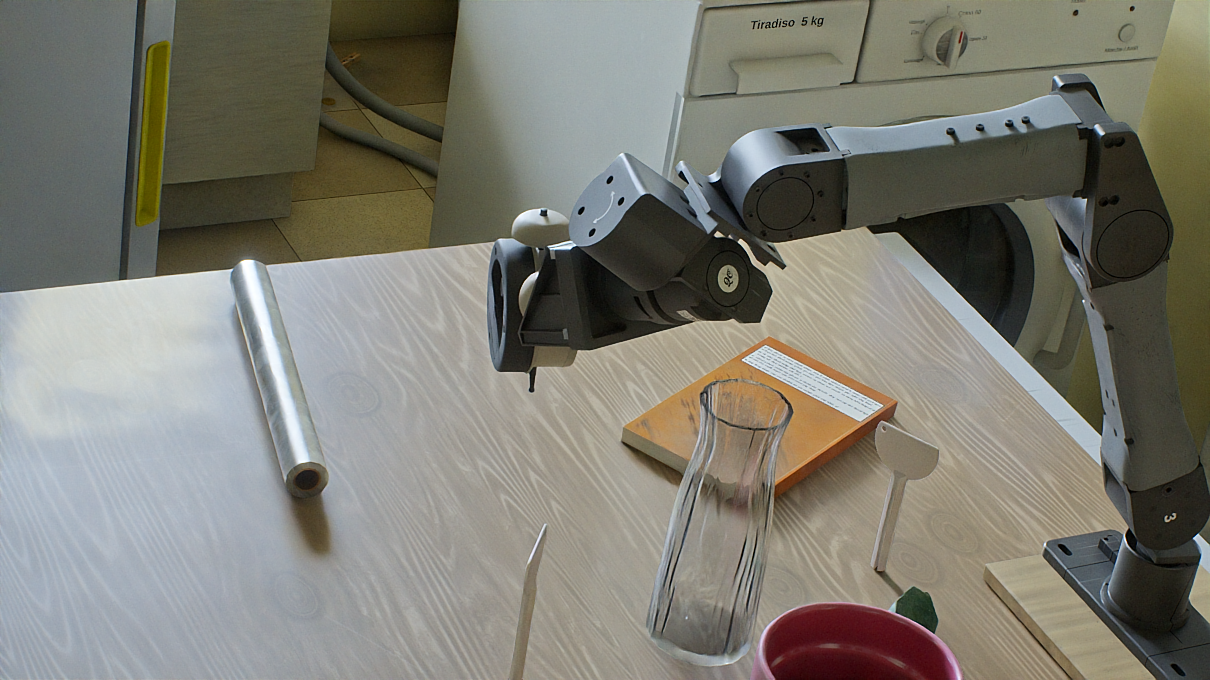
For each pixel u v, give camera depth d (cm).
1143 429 202.9
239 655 198.1
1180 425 203.7
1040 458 236.5
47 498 210.5
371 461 221.2
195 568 205.9
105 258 282.8
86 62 268.1
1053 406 244.7
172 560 206.3
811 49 282.7
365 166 411.2
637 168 183.2
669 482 225.0
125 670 194.8
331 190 403.5
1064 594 217.3
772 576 216.1
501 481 221.5
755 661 187.0
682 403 232.6
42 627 197.4
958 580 219.4
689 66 278.1
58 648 195.7
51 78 265.4
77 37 265.7
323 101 426.2
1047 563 220.6
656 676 203.3
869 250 263.2
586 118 299.6
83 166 274.3
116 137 276.1
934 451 211.8
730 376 237.4
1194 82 323.2
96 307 234.3
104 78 271.1
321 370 231.3
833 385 238.6
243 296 233.9
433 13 450.7
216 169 377.2
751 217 184.0
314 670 198.0
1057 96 190.4
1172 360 200.5
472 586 209.2
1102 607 214.9
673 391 236.8
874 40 285.8
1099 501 232.2
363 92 407.4
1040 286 310.2
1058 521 228.7
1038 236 305.8
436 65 443.0
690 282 184.3
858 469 230.8
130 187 281.6
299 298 240.4
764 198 183.8
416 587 208.1
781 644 191.5
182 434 220.4
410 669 199.7
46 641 196.2
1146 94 308.1
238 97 372.7
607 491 222.6
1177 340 331.7
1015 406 243.1
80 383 224.3
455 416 228.5
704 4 274.0
